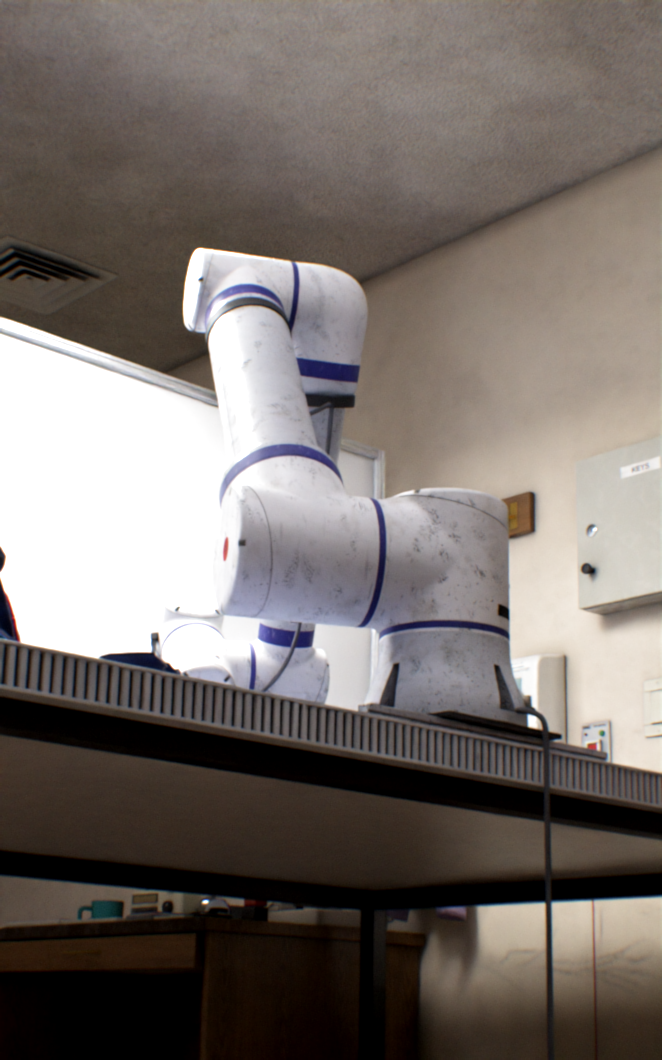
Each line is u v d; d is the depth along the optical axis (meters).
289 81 3.450
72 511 3.228
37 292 4.438
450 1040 3.596
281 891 3.337
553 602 3.628
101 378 3.340
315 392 2.514
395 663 1.996
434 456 4.014
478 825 2.420
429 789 1.866
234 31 3.283
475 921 3.611
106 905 4.340
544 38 3.278
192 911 4.204
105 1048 4.053
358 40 3.302
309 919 3.590
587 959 3.362
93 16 3.246
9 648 1.477
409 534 2.002
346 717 1.745
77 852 2.927
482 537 2.026
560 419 3.724
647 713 3.367
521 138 3.643
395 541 1.993
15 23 3.276
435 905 3.378
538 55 3.335
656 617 3.406
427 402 4.073
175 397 3.464
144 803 2.281
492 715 1.945
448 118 3.572
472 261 4.053
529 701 2.025
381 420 4.191
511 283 3.933
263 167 3.794
